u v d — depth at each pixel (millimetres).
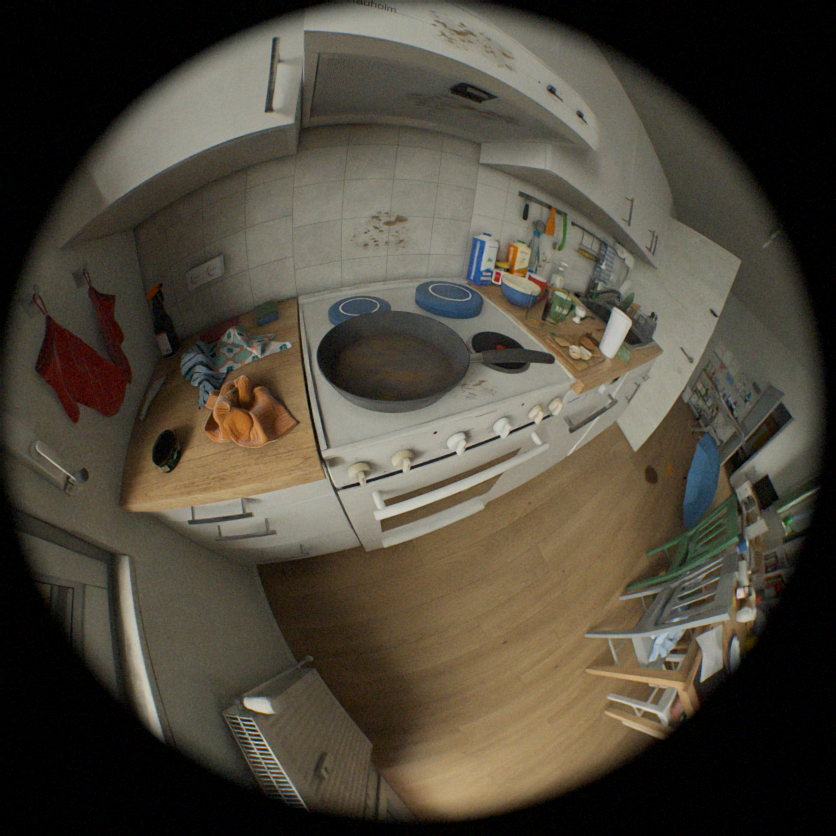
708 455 812
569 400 644
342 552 1040
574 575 935
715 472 712
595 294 1022
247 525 490
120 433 248
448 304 656
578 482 1355
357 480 444
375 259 728
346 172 439
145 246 214
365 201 549
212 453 336
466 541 1125
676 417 1966
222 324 597
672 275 698
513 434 606
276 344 526
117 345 190
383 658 660
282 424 391
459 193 603
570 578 927
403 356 521
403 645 726
